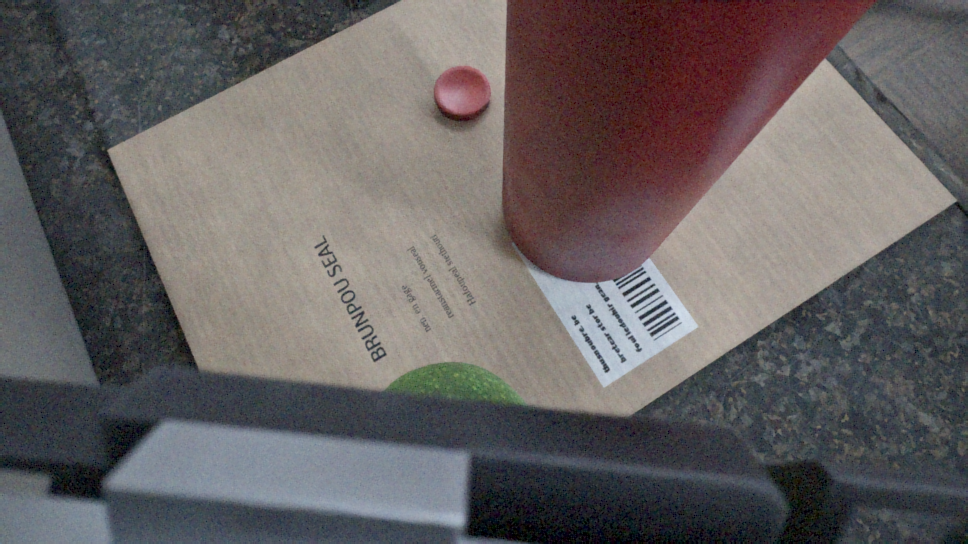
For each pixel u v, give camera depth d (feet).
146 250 0.840
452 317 0.781
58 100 0.924
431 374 0.432
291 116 0.885
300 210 0.837
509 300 0.786
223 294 0.801
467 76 0.877
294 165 0.859
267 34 0.950
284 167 0.859
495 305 0.784
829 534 0.166
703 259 0.795
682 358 0.754
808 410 0.743
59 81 0.935
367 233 0.822
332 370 0.764
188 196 0.849
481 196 0.834
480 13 0.933
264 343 0.778
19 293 0.729
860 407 0.742
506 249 0.808
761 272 0.786
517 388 0.749
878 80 3.871
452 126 0.871
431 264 0.805
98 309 0.814
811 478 0.168
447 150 0.859
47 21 0.973
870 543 0.694
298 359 0.770
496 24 0.925
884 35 3.977
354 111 0.884
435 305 0.787
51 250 0.849
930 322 0.772
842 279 0.794
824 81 0.874
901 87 3.849
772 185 0.825
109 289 0.823
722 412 0.745
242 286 0.804
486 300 0.787
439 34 0.923
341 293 0.796
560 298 0.784
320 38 0.944
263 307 0.794
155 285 0.823
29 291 0.750
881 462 0.721
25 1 0.987
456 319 0.780
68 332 0.782
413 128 0.872
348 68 0.909
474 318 0.780
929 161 0.865
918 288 0.786
